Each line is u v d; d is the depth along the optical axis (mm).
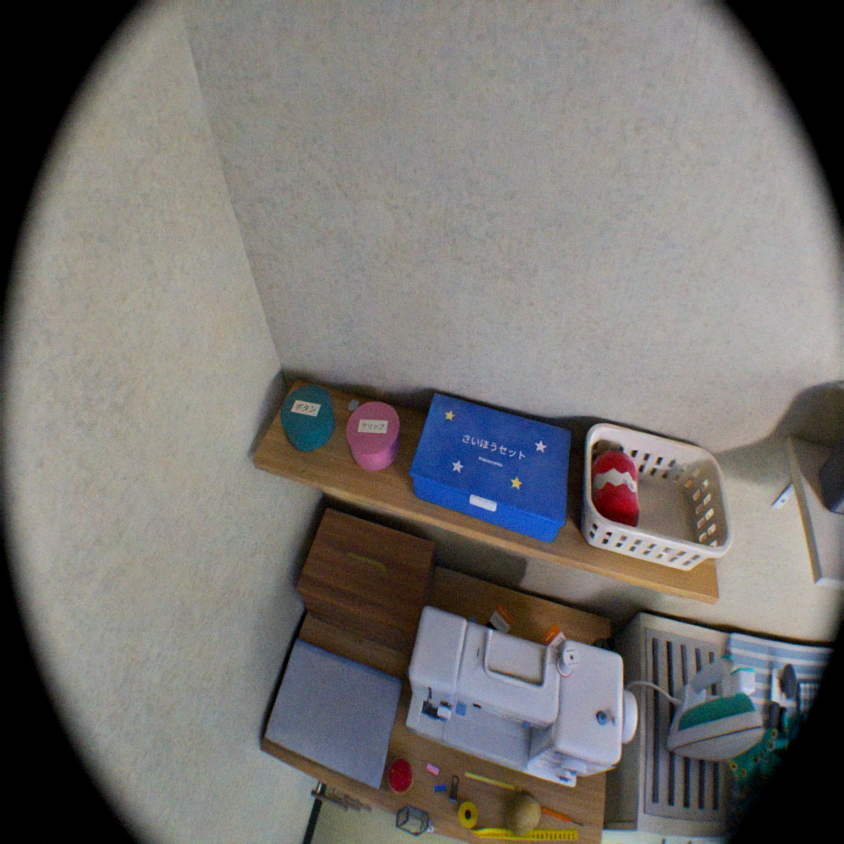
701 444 593
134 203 410
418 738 870
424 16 364
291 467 672
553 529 562
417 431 709
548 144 408
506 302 544
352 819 1312
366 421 667
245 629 779
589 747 610
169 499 538
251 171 526
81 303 368
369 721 881
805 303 410
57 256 331
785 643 840
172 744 586
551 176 428
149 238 440
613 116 372
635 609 979
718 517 534
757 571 745
